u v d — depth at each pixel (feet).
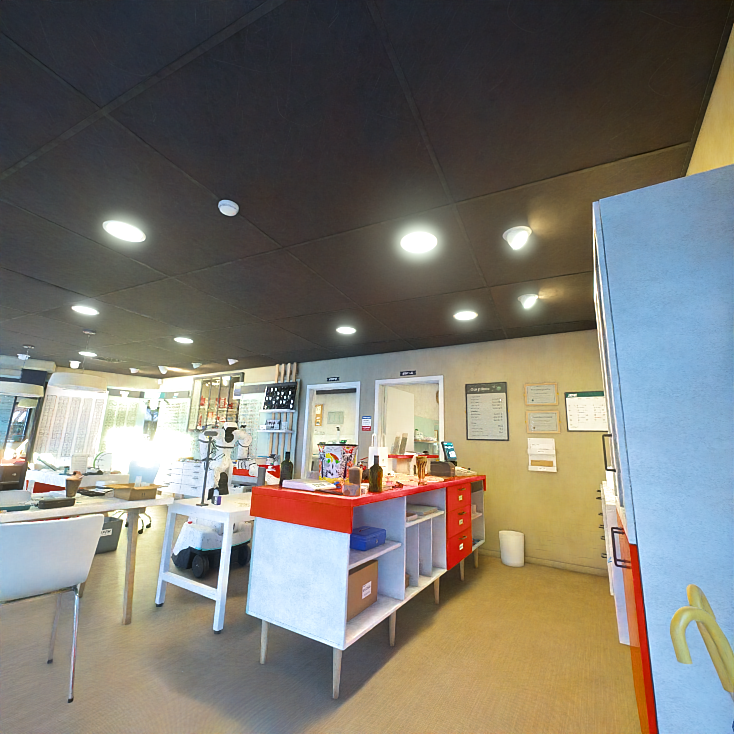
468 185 6.327
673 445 3.466
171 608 8.443
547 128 5.162
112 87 4.788
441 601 9.372
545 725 5.229
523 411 13.978
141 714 5.162
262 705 5.425
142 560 11.706
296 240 8.224
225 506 8.504
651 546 3.407
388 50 4.216
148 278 10.441
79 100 4.990
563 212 6.945
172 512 8.923
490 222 7.327
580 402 13.022
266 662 6.493
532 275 9.453
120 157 5.977
